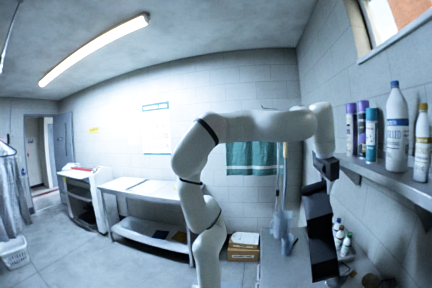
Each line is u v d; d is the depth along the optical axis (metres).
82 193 2.462
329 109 0.405
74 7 0.810
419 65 0.222
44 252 1.361
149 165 2.532
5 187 0.598
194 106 2.301
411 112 0.310
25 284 0.642
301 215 1.920
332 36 0.902
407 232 0.273
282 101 2.022
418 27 0.167
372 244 0.495
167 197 1.789
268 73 2.041
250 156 1.862
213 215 0.582
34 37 0.839
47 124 4.045
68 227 2.233
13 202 0.673
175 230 2.289
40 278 0.899
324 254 0.390
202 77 2.251
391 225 0.387
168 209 2.501
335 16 0.781
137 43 1.698
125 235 2.045
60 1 0.667
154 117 2.456
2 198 0.539
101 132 2.773
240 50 2.105
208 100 2.250
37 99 2.523
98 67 2.089
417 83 0.254
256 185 2.162
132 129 2.574
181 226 2.467
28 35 0.754
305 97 1.775
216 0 1.145
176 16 1.325
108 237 2.255
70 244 1.799
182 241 2.017
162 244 1.936
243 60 2.106
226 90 2.185
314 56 1.331
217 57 2.185
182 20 1.400
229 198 2.259
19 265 0.801
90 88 2.819
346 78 0.827
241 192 2.215
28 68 1.261
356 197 0.737
